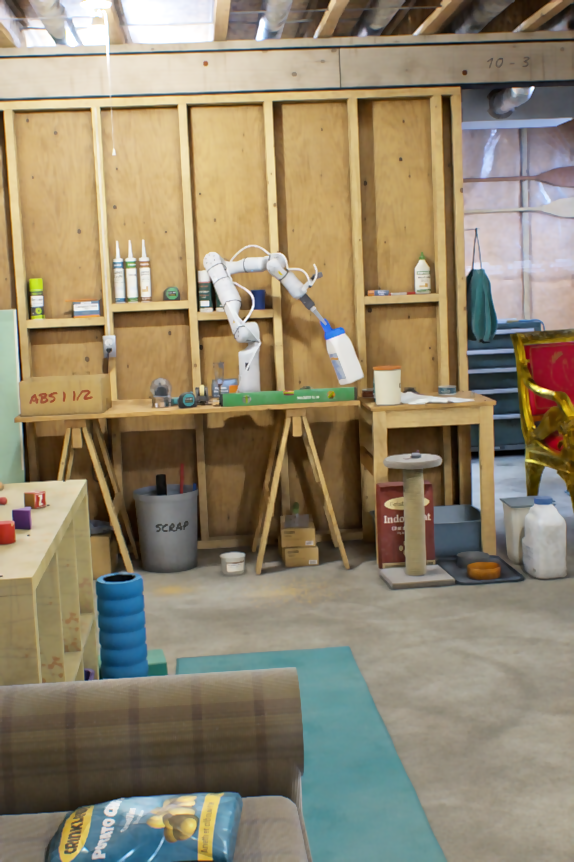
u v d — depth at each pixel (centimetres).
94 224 588.3
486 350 837.6
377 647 432.2
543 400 607.7
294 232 595.9
